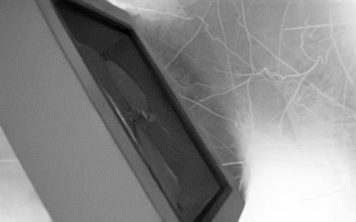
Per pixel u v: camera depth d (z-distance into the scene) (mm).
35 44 134
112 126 134
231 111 243
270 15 238
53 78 133
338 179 232
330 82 232
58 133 133
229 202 210
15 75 136
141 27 253
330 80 232
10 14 136
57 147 133
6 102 137
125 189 129
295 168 237
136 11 253
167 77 247
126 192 129
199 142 233
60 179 133
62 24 145
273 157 239
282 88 238
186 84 248
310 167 235
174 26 249
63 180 133
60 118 133
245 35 241
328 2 231
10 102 136
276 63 238
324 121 233
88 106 131
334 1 231
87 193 132
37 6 134
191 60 247
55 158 133
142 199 128
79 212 132
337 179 232
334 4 231
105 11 207
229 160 244
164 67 251
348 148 231
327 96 233
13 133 136
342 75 231
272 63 238
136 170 131
